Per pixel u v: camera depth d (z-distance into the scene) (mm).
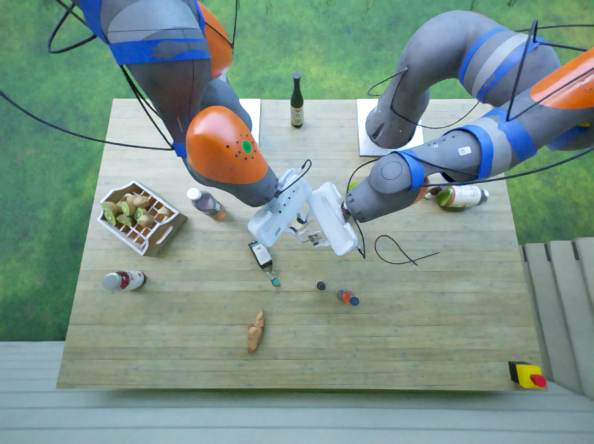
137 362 848
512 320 874
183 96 375
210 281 907
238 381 833
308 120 1056
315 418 833
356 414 853
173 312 883
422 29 623
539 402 949
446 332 866
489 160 440
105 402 936
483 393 999
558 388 1063
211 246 936
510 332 866
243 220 958
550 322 1127
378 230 948
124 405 918
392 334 865
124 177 1000
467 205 907
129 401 941
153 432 757
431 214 961
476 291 897
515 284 902
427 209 966
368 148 1006
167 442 720
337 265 919
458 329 868
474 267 916
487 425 810
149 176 1000
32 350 1523
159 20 297
